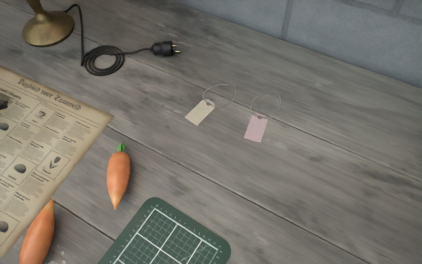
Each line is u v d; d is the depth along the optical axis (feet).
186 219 1.886
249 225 1.861
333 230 1.825
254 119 2.238
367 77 2.391
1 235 1.892
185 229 1.856
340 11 2.223
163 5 2.927
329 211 1.883
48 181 2.061
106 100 2.386
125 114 2.312
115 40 2.716
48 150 2.182
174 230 1.855
